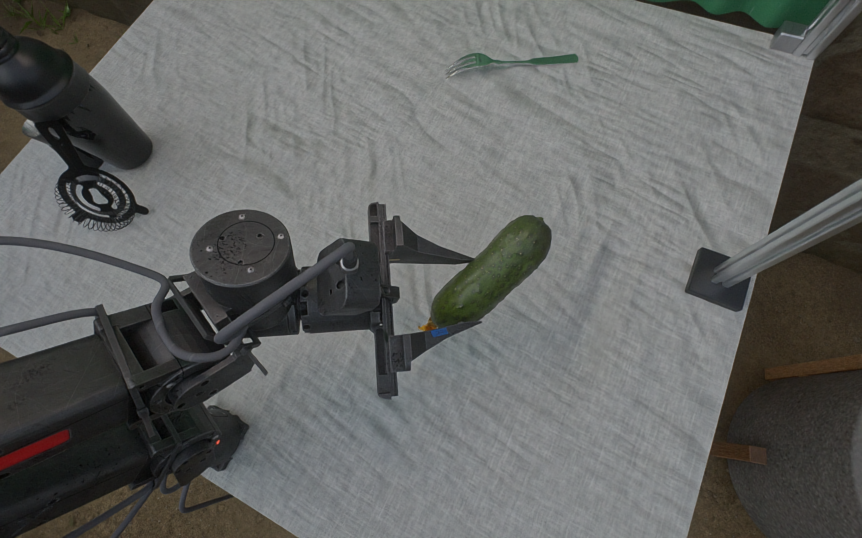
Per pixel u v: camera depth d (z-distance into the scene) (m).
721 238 0.523
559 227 0.546
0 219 0.627
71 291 0.577
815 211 0.350
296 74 0.672
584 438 0.461
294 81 0.667
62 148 0.529
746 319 1.224
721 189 0.544
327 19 0.706
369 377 0.503
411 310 0.526
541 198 0.562
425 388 0.494
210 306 0.287
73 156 0.537
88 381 0.258
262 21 0.718
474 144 0.600
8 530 0.286
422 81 0.645
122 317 0.288
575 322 0.504
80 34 1.865
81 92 0.513
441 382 0.494
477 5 0.688
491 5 0.685
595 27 0.651
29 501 0.285
